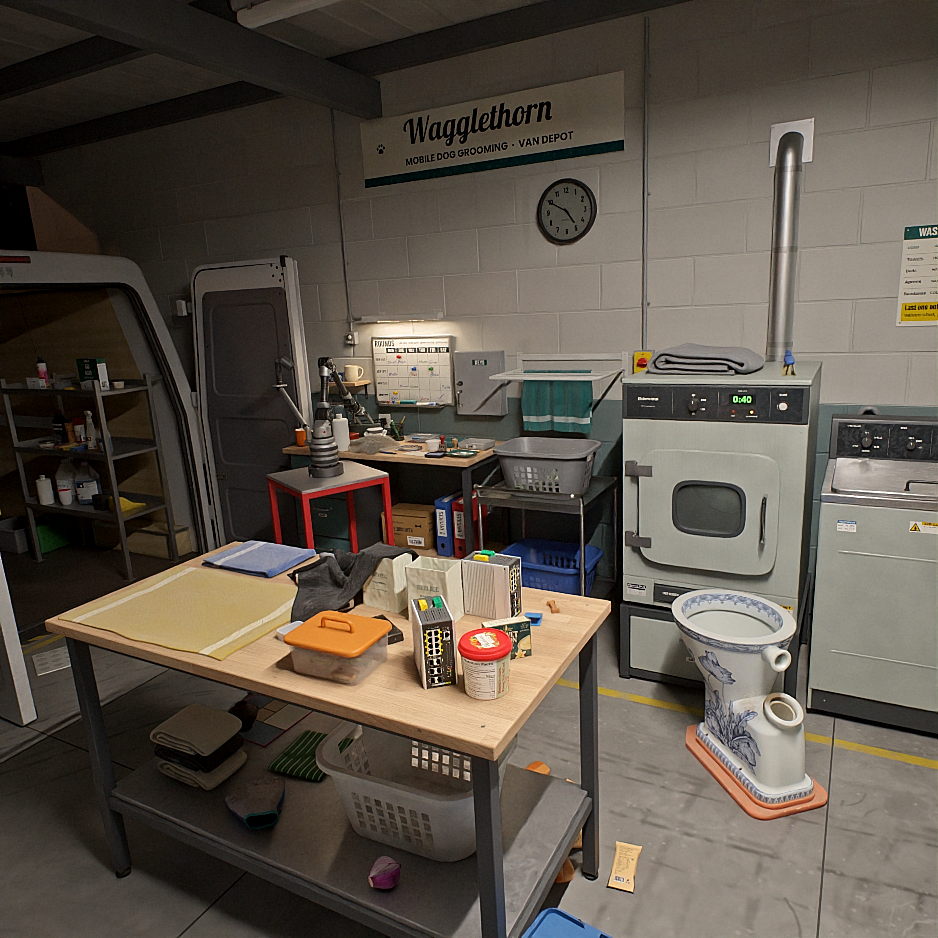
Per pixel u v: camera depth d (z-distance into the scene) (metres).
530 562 3.843
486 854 1.425
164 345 4.689
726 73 3.059
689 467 2.744
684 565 2.846
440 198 3.831
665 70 3.169
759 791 2.302
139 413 5.035
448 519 3.896
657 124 3.236
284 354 4.285
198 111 4.284
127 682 3.331
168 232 4.845
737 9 2.986
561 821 1.895
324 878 1.747
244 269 4.288
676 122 3.197
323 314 4.385
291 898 2.065
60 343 5.176
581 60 3.326
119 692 3.246
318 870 1.773
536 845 1.817
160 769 2.187
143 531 5.035
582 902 2.000
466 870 1.749
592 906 1.985
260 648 1.741
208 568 2.302
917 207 2.854
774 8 2.924
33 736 2.938
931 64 2.728
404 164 3.871
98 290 4.777
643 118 3.258
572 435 3.790
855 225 2.967
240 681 1.620
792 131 2.963
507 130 3.557
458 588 1.833
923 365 2.969
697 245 3.276
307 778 2.113
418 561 1.875
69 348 5.147
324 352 4.451
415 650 1.602
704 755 2.566
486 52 3.528
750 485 2.652
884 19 2.764
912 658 2.564
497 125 3.576
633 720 2.832
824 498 2.574
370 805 1.802
